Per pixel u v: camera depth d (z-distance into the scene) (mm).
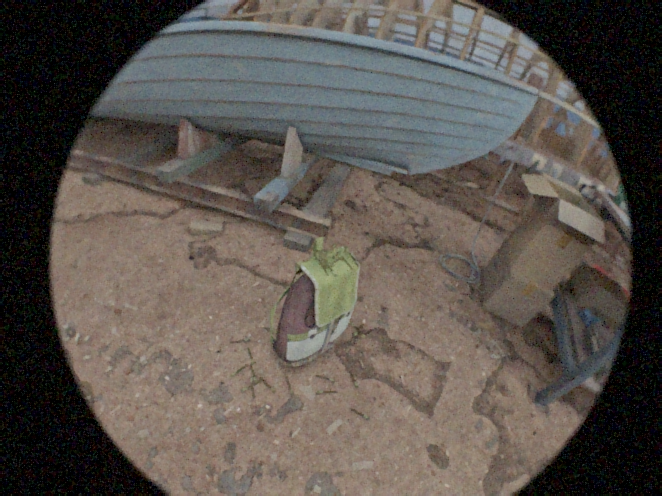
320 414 815
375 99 1141
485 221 2241
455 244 1818
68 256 1016
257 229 1450
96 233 1168
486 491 697
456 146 1429
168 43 864
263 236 1408
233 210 1407
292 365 875
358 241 1564
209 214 1480
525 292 1202
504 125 1316
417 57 961
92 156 1377
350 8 2253
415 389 943
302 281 685
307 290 686
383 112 1214
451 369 1043
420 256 1611
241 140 1863
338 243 1514
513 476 739
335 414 825
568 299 1203
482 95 1146
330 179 1997
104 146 1855
